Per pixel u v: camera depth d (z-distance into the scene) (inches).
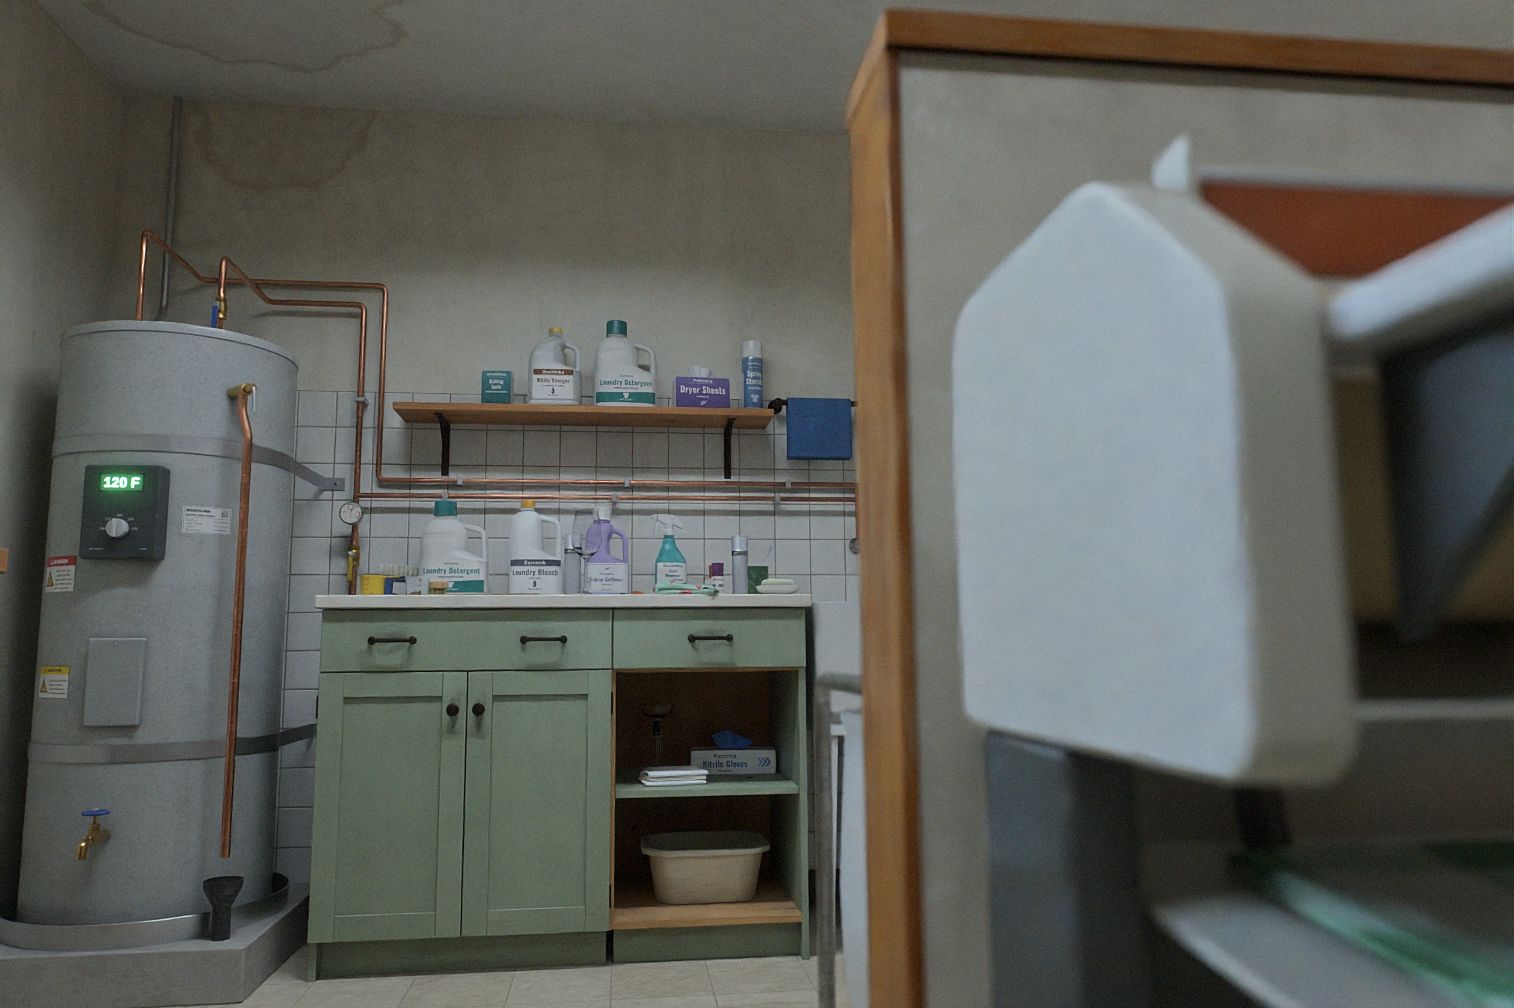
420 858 101.05
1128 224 18.00
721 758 117.89
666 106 132.93
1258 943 18.64
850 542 133.10
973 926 29.23
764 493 132.86
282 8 111.95
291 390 112.88
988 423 24.74
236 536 103.91
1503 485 13.74
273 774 108.05
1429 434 14.97
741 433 133.55
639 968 102.28
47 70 112.31
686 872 109.54
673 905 109.23
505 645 104.26
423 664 103.06
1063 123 32.79
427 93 129.34
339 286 128.73
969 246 31.87
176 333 102.31
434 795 101.95
